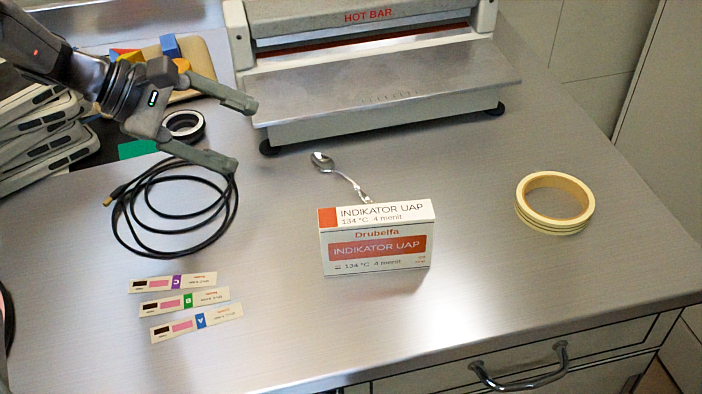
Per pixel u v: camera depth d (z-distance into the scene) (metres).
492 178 0.822
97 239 0.764
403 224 0.660
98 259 0.741
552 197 0.794
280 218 0.781
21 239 0.767
